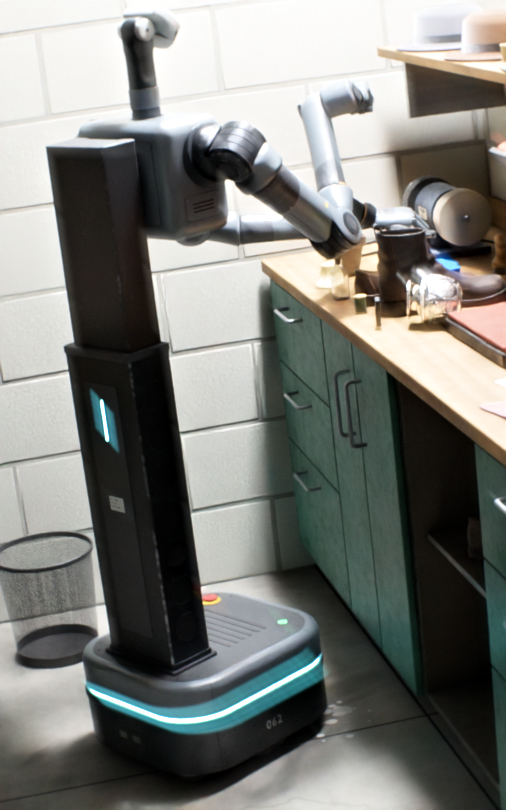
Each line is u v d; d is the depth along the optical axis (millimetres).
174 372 4548
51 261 4398
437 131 4531
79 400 3587
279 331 4490
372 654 4184
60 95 4291
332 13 4386
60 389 4492
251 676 3641
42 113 4293
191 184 3429
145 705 3632
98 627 4410
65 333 4455
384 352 3470
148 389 3473
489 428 2921
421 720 3820
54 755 3855
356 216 3927
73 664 4320
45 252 4389
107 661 3727
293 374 4414
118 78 4312
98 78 4301
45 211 4361
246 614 3889
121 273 3402
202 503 4662
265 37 4365
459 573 3654
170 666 3626
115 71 4305
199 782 3662
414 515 3595
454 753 3654
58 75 4277
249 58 4371
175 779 3686
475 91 4336
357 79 4446
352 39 4416
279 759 3722
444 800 3467
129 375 3440
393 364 3394
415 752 3680
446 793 3493
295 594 4602
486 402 3066
